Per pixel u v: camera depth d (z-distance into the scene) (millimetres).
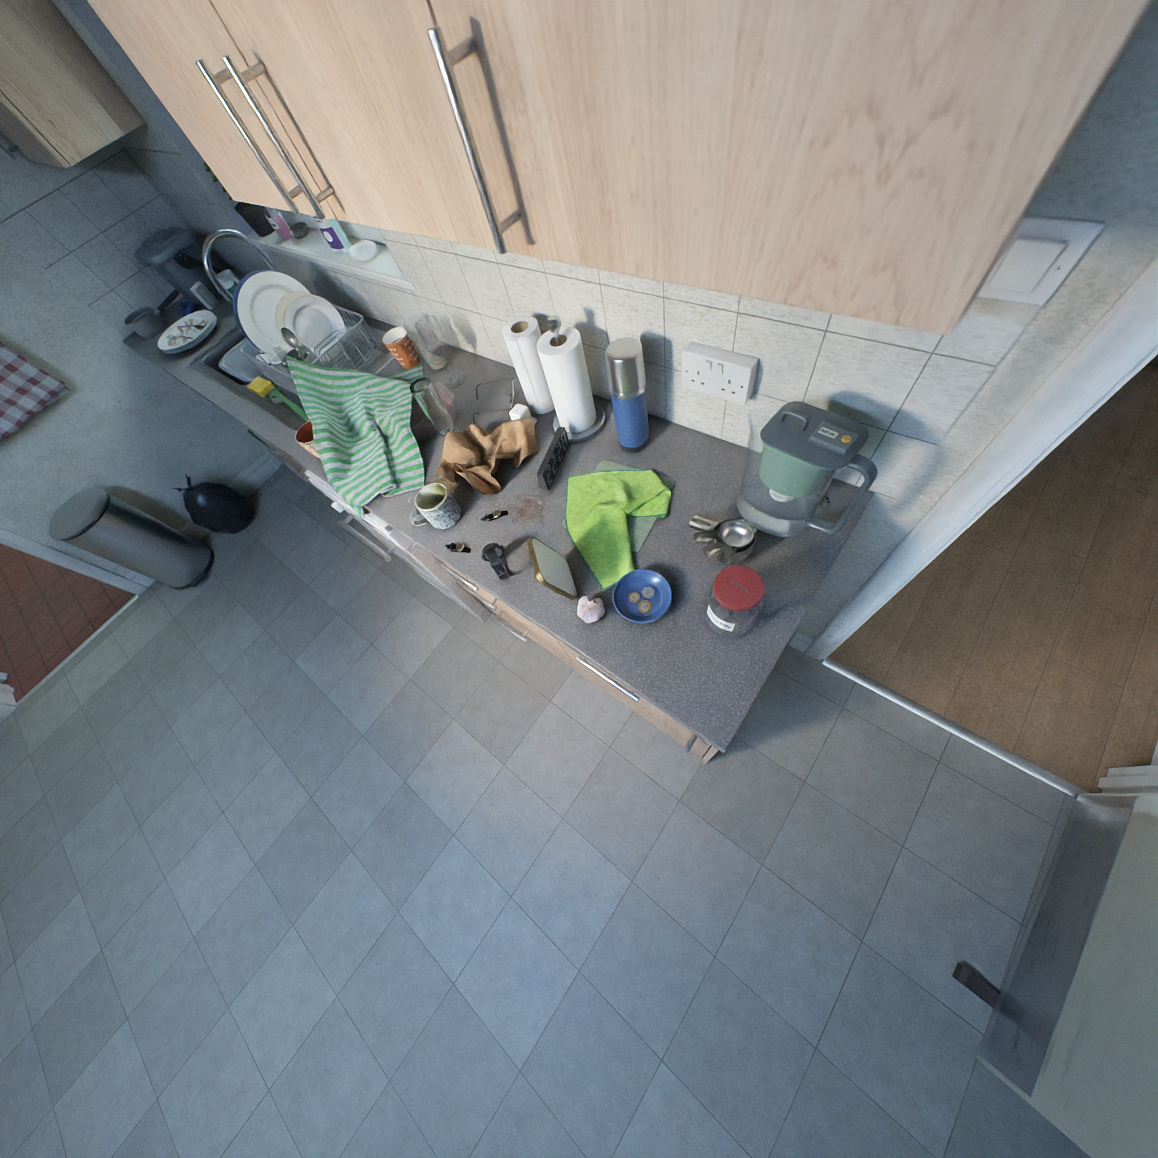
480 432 1127
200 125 747
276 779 1843
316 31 468
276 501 2681
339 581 2274
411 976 1426
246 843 1745
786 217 343
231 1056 1431
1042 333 544
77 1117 1445
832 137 293
